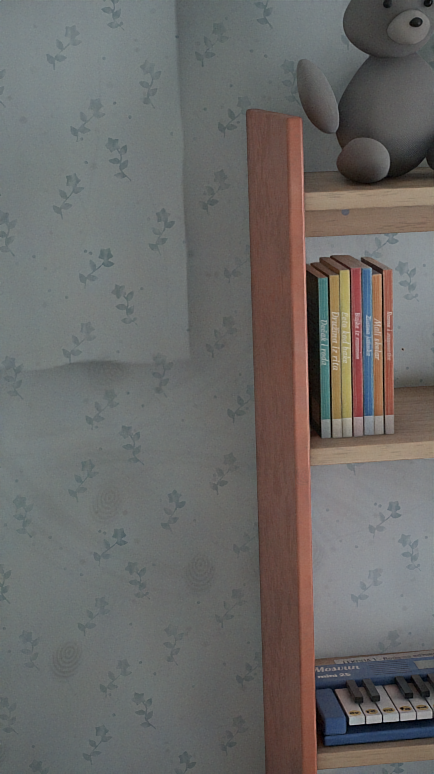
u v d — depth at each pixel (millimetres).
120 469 2011
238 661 2083
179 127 1934
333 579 2077
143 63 1914
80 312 1965
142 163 1937
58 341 1968
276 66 1934
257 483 2026
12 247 1938
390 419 1783
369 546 2074
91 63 1906
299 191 1665
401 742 1831
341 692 1894
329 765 1812
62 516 2014
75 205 1937
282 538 1843
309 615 1762
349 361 1761
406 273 2007
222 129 1941
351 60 1944
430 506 2073
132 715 2080
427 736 1837
